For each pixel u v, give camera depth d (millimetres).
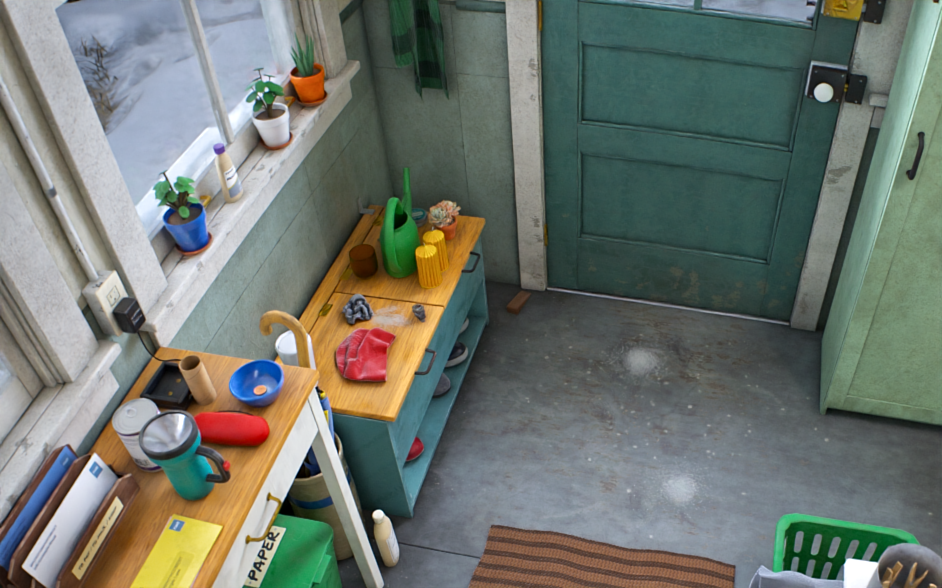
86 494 1400
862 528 2241
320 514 2224
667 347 3017
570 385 2885
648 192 2811
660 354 2994
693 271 3015
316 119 2193
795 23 2274
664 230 2920
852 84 2331
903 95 2104
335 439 2207
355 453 2316
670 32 2354
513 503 2575
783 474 2686
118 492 1444
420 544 2470
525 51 2446
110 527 1433
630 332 3057
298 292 2383
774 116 2520
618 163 2743
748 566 2471
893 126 2195
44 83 1274
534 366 2933
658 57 2436
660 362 2969
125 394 1676
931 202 2147
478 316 3023
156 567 1408
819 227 2754
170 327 1772
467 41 2467
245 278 2081
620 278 3096
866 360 2609
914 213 2182
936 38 1812
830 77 2330
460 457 2676
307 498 2167
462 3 2367
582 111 2616
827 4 2170
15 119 1232
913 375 2621
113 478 1460
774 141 2586
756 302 3074
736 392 2896
